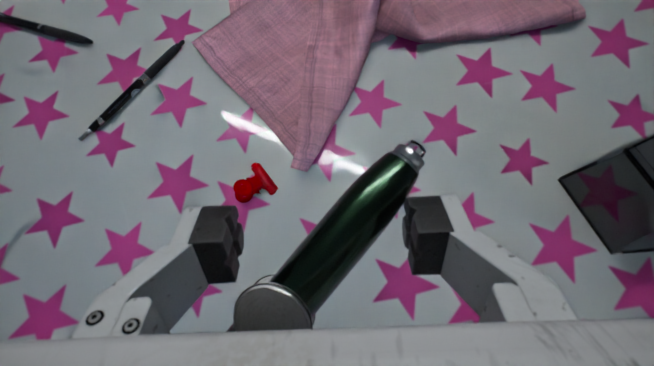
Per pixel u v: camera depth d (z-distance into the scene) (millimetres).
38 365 62
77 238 322
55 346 65
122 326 75
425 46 369
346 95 345
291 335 64
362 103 352
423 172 331
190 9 389
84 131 352
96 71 370
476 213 320
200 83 363
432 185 328
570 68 357
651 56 358
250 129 348
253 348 62
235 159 340
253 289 96
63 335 300
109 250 319
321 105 335
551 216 317
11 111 360
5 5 396
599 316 294
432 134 342
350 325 296
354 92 356
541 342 60
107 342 65
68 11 392
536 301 74
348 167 335
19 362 63
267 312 95
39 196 334
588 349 58
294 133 344
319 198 327
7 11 394
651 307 295
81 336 74
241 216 324
